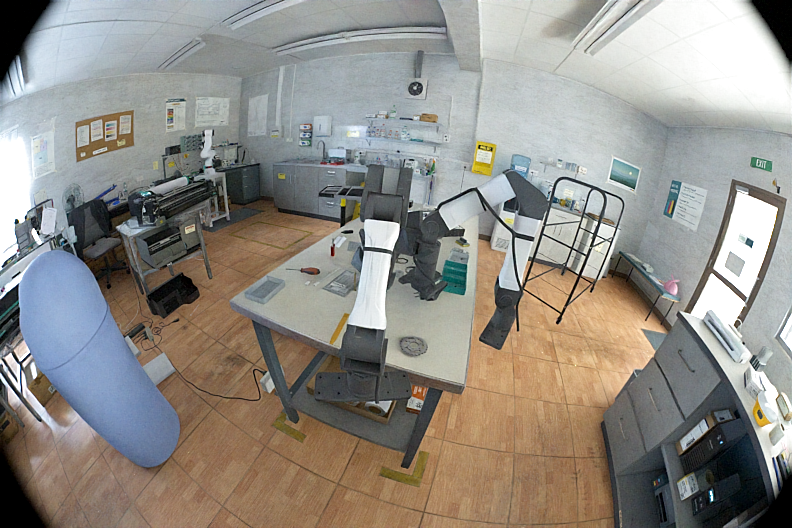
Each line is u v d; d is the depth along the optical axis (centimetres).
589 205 301.7
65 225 122.1
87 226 128.8
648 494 48.6
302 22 179.2
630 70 132.2
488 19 154.1
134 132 200.5
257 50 238.6
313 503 71.5
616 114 227.9
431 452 101.8
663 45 64.0
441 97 304.4
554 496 73.7
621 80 163.5
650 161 233.0
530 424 115.2
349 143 372.5
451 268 99.0
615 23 74.5
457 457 99.4
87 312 37.6
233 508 57.6
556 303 235.0
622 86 175.8
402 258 103.7
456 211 57.9
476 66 251.7
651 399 67.8
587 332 193.2
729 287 100.8
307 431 103.6
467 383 143.0
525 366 156.9
